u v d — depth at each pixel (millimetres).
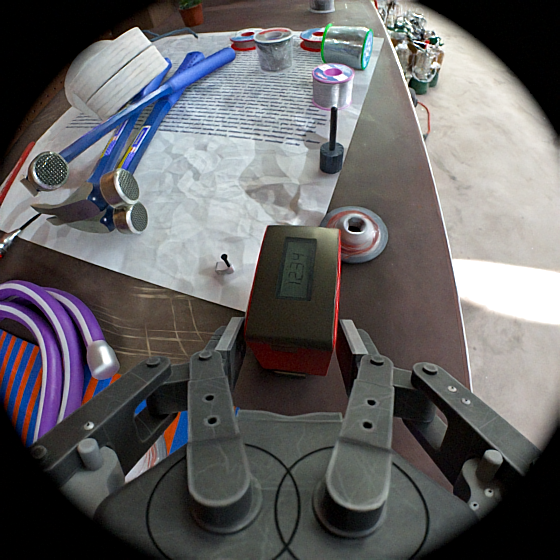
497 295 1125
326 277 126
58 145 332
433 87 1893
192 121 313
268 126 293
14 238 250
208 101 332
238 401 171
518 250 1213
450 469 74
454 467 73
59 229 254
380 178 246
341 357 131
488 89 1878
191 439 59
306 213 232
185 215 244
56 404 156
